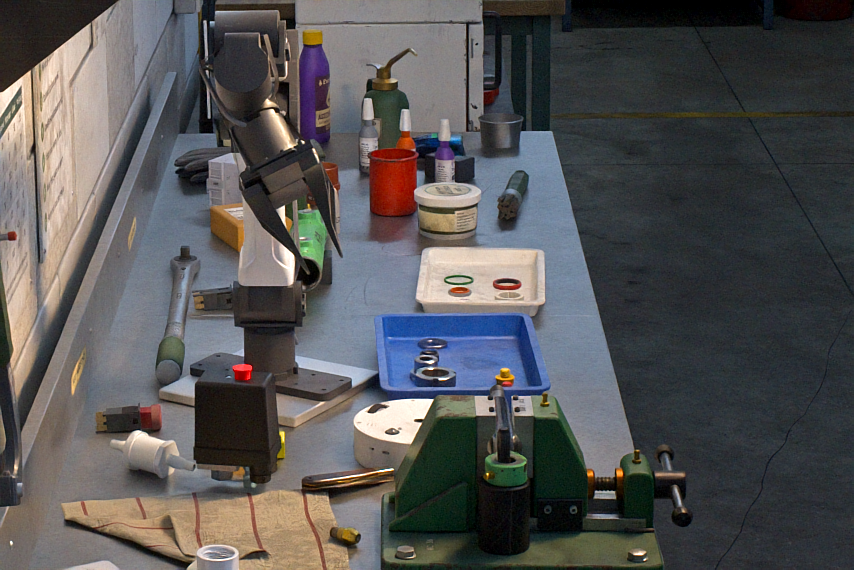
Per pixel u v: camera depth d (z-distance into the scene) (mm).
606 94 8636
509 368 3176
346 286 3551
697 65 9034
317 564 2609
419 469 2636
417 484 2640
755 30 9599
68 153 3302
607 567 2543
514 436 2705
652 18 9891
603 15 9983
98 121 3686
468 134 4396
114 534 2695
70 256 3360
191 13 4936
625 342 6063
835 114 8239
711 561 4790
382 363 3114
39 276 3074
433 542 2615
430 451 2630
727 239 6884
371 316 3414
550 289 3505
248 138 2635
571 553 2576
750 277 6539
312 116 4345
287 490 2806
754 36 9492
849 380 5748
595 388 3105
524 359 3202
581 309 3413
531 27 5742
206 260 3699
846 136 7953
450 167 3987
